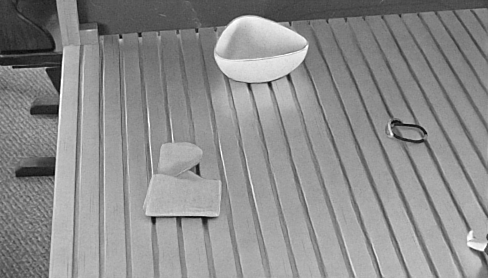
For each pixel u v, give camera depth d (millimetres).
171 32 2156
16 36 2742
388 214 1609
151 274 1496
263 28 2059
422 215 1605
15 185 3031
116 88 1960
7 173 3085
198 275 1493
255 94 1931
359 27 2161
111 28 2144
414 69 2003
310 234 1588
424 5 2210
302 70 2007
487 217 1616
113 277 1492
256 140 1796
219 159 1768
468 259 1512
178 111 1884
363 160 1758
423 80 1966
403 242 1549
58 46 2799
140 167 1731
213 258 1526
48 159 3074
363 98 1913
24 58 2771
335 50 2075
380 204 1650
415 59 2038
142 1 2115
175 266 1511
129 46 2106
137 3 2116
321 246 1544
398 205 1628
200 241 1560
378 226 1583
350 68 2012
